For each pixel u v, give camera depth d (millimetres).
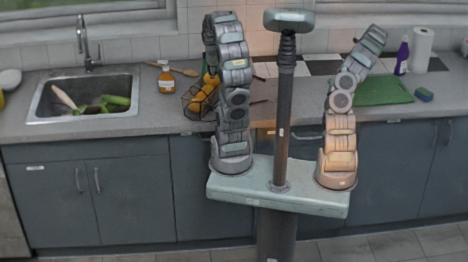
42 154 2535
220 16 2034
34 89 2744
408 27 3044
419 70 2902
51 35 2864
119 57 2939
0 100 2568
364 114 2587
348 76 2162
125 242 2916
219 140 2213
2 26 2903
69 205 2728
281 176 2174
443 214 3116
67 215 2763
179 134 2570
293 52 1877
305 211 2199
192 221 2885
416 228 3243
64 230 2819
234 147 2238
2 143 2425
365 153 2773
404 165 2855
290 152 2709
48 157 2549
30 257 2968
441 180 2956
